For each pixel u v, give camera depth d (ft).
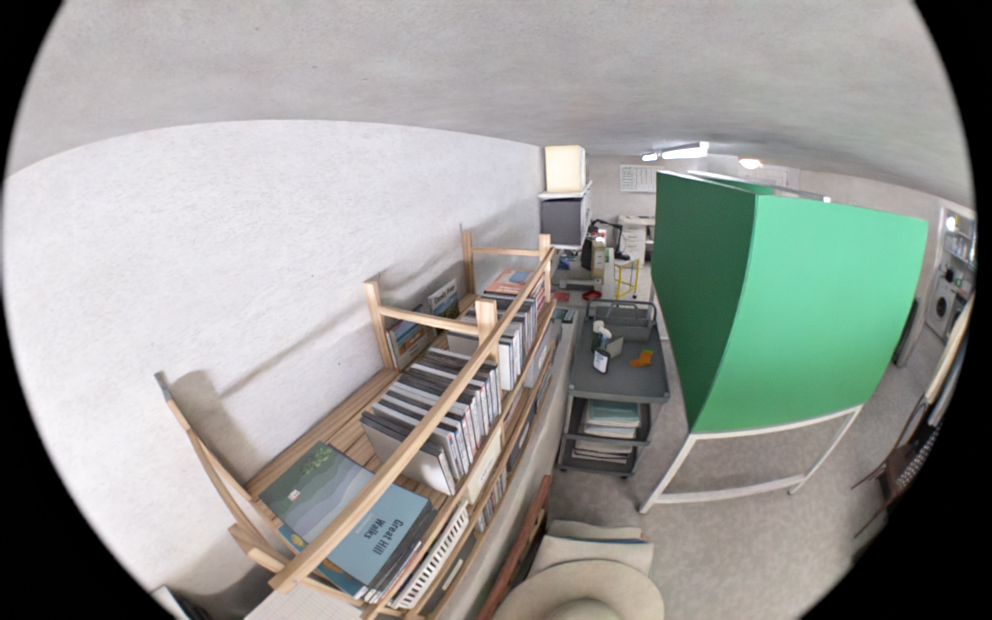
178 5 0.181
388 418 1.238
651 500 3.277
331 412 1.654
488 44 0.832
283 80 0.788
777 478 2.599
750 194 2.033
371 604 0.432
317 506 0.653
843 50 0.236
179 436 0.621
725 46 0.599
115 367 0.395
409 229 2.530
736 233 2.382
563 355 4.259
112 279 0.461
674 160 15.074
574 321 5.214
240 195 1.131
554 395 3.447
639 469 4.559
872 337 1.218
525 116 2.398
